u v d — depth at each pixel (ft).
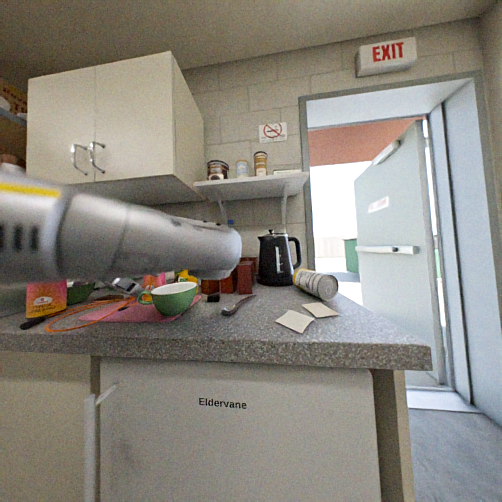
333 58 2.633
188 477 0.748
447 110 2.677
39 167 2.007
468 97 2.405
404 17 2.379
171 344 0.715
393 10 2.303
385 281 4.304
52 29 2.365
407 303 3.548
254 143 2.738
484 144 2.287
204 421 0.749
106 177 1.884
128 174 1.850
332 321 0.810
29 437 0.934
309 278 1.195
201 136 2.713
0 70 2.859
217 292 1.433
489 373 2.312
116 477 0.791
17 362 0.965
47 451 0.917
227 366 0.755
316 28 2.463
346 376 0.686
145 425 0.783
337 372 0.695
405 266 3.551
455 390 2.745
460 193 2.553
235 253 0.494
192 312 0.995
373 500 0.653
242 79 2.810
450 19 2.419
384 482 0.812
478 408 2.452
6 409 0.961
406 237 3.478
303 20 2.370
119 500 0.784
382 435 0.811
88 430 0.669
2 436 0.957
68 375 0.919
